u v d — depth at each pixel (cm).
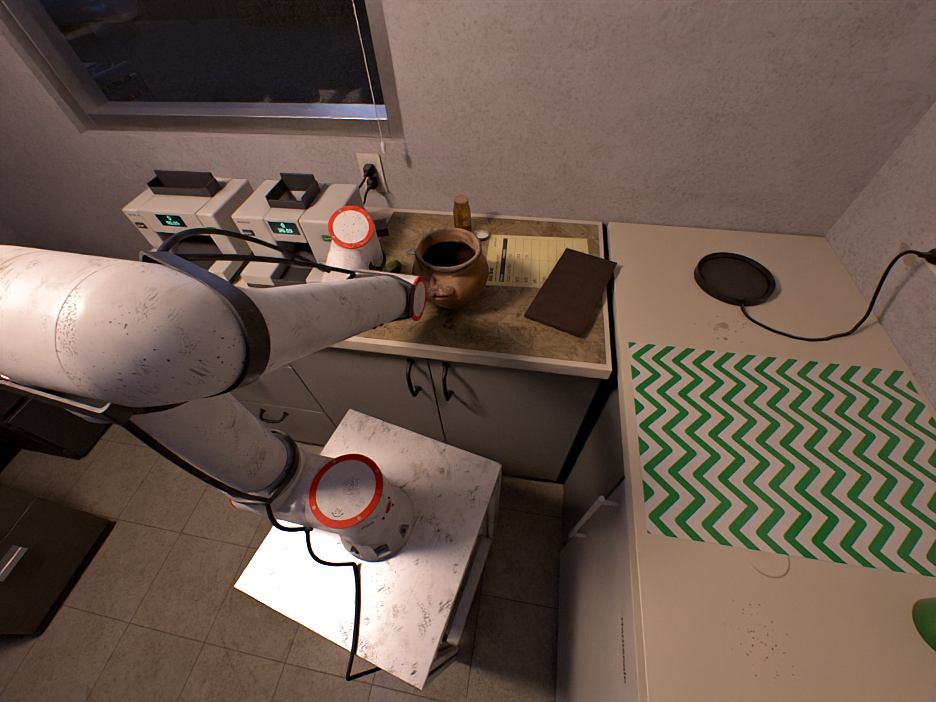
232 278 99.6
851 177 91.0
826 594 54.0
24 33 98.2
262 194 95.4
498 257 102.8
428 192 114.3
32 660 123.7
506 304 91.9
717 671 49.4
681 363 79.6
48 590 127.4
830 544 57.8
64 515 130.2
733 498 62.6
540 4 75.9
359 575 69.6
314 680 118.9
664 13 73.7
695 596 54.7
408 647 62.9
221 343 27.8
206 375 27.9
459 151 102.8
